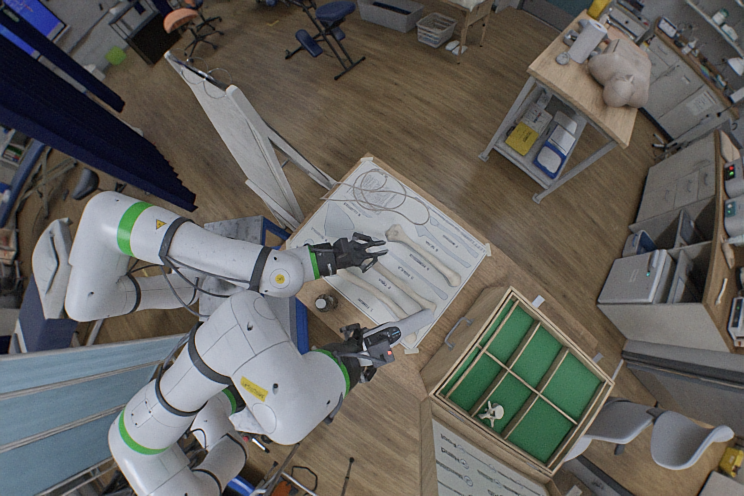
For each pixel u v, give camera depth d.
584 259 1.618
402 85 1.908
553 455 0.551
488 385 0.606
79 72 0.939
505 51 2.012
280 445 1.438
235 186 1.772
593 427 0.627
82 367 0.653
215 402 0.647
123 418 0.238
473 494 0.334
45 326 0.921
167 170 1.226
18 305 1.584
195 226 0.393
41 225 1.857
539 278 1.603
